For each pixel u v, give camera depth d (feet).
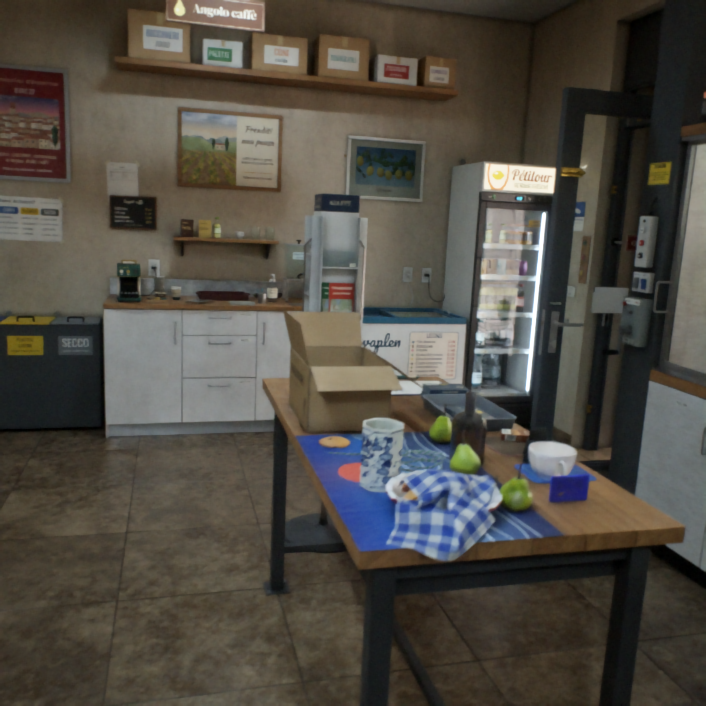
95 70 15.515
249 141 16.592
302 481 13.401
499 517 5.045
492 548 4.679
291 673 7.713
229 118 16.382
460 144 17.915
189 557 10.220
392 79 16.372
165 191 16.362
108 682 7.425
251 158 16.677
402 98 17.323
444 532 4.668
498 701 7.413
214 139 16.388
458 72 17.547
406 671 7.840
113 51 15.532
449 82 16.810
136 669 7.657
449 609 9.151
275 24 16.262
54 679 7.432
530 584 9.896
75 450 14.541
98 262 16.294
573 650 8.379
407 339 16.377
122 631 8.339
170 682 7.471
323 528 11.083
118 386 15.166
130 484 12.862
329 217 9.999
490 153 18.161
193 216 16.625
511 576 5.116
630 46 14.596
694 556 10.053
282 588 9.413
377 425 5.645
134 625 8.472
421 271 18.308
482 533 4.686
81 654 7.872
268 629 8.519
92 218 16.080
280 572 9.361
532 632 8.716
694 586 10.056
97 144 15.811
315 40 16.268
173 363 15.365
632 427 11.397
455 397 8.088
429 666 7.954
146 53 14.951
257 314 15.625
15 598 8.938
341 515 4.953
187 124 16.179
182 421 15.662
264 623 8.642
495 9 16.818
